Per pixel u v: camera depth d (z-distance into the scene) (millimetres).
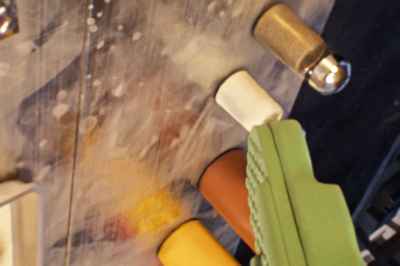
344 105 3798
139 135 629
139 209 729
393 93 4183
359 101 3905
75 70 511
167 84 603
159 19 535
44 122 528
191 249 807
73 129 558
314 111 3581
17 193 526
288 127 172
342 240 145
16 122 508
